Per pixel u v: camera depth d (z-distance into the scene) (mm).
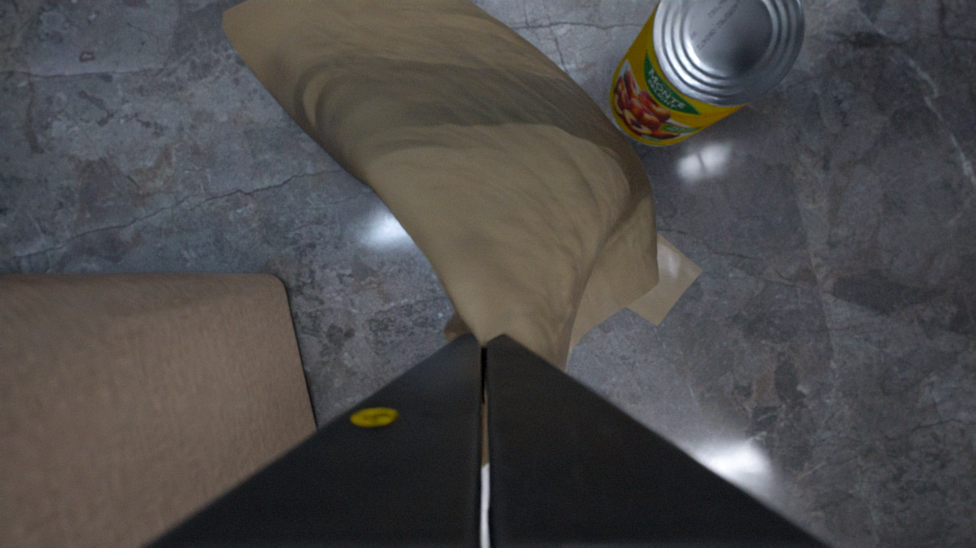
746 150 332
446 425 57
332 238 352
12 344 139
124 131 353
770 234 336
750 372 344
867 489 347
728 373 345
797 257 336
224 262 357
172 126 351
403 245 350
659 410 350
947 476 343
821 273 336
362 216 349
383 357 357
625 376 349
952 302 334
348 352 358
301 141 347
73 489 147
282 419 298
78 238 361
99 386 164
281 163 349
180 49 346
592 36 332
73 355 157
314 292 356
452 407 63
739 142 332
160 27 346
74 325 162
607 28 331
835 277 336
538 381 76
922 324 336
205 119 350
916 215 330
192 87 348
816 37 324
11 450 131
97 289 184
